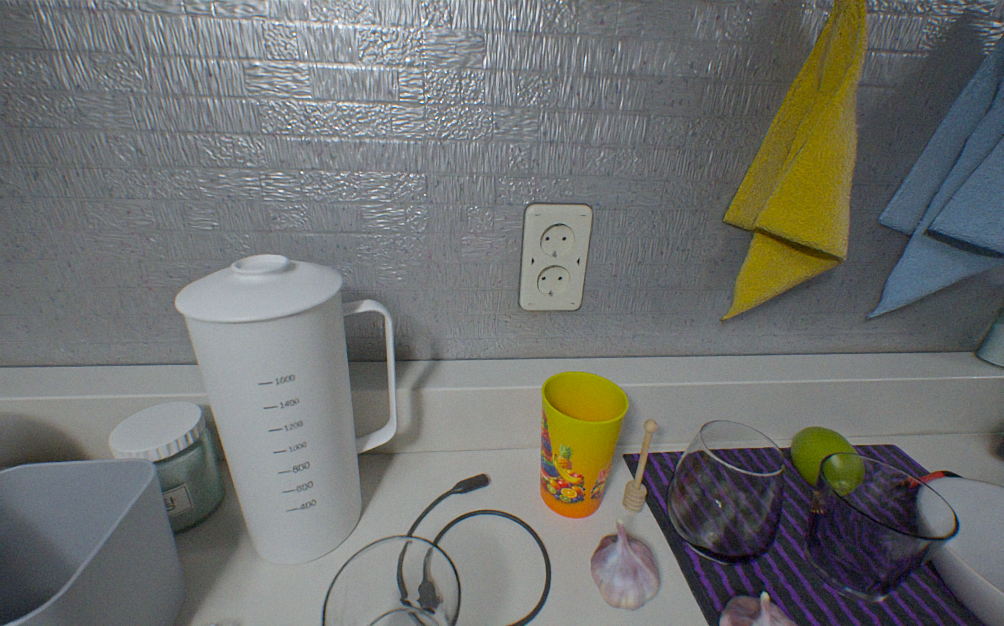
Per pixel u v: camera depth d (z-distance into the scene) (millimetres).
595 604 348
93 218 422
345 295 476
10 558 302
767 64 416
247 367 285
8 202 410
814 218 407
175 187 417
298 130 406
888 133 453
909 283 486
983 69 429
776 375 509
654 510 428
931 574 376
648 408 497
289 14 369
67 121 387
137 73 377
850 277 520
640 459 410
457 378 482
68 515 316
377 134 413
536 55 397
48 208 415
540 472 440
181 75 380
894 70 428
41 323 460
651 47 402
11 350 469
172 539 319
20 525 305
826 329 548
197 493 394
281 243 447
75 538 324
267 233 442
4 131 386
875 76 429
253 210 431
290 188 426
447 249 464
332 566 370
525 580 364
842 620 339
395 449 491
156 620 299
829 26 398
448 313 495
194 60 377
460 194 442
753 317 531
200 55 375
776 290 464
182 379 464
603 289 499
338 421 346
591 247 477
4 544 298
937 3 407
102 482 309
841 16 382
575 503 411
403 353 511
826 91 401
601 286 497
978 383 524
